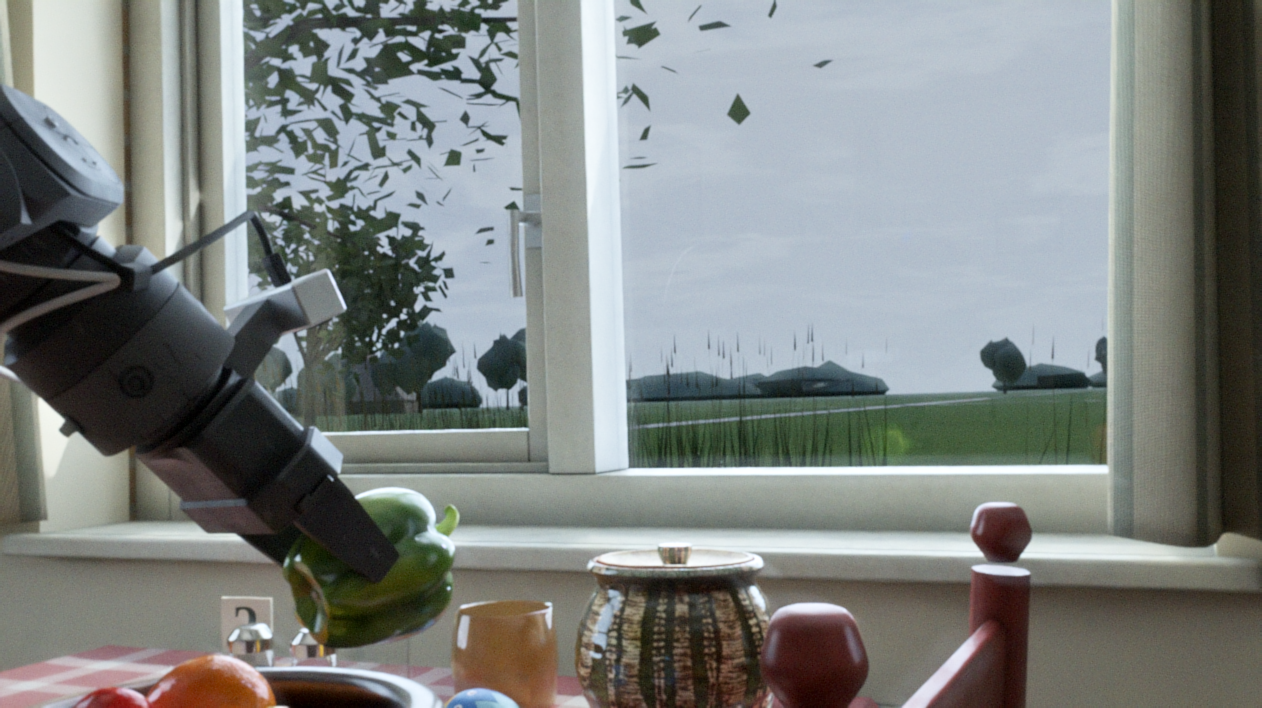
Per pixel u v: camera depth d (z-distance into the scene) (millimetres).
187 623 1400
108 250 607
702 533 1253
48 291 579
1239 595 968
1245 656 965
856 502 1244
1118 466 945
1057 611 1022
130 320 588
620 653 820
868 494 1239
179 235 1650
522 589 1227
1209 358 893
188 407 615
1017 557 677
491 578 1241
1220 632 973
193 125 1667
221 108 1664
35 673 1152
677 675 806
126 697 650
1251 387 910
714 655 811
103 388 588
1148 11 909
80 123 1582
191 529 1476
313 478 623
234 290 1669
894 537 1166
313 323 651
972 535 682
